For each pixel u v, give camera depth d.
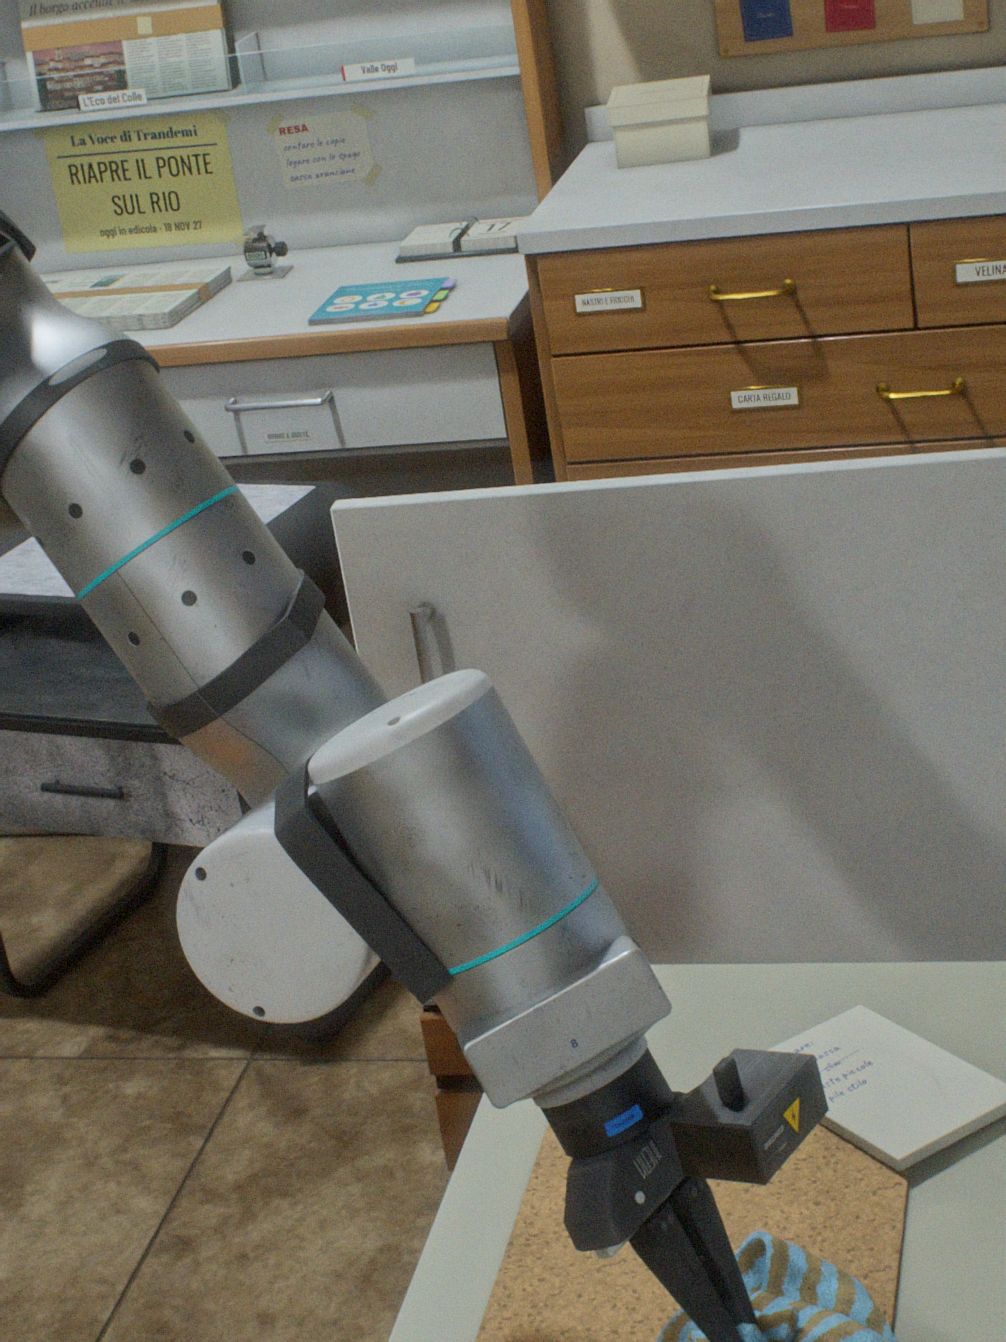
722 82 3.435
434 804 1.098
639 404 3.121
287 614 1.219
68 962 3.305
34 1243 2.741
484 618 2.074
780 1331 1.184
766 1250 1.265
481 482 3.764
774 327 3.036
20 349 1.228
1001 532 1.961
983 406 3.020
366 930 1.124
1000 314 2.965
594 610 2.053
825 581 2.006
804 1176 1.402
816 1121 1.119
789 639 2.034
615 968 1.095
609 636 2.061
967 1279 1.303
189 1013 3.161
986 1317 1.273
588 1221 1.127
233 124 3.600
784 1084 1.101
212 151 3.625
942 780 2.066
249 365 3.259
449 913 1.107
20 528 3.984
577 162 3.383
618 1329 1.302
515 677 2.093
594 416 3.142
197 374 3.282
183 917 1.153
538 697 2.097
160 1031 3.130
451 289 3.312
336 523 2.059
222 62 3.512
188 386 3.293
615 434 3.146
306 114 3.569
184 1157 2.857
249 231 3.505
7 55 3.631
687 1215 1.172
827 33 3.363
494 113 3.505
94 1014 3.194
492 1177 1.453
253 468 3.841
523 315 3.225
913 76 3.355
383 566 2.069
